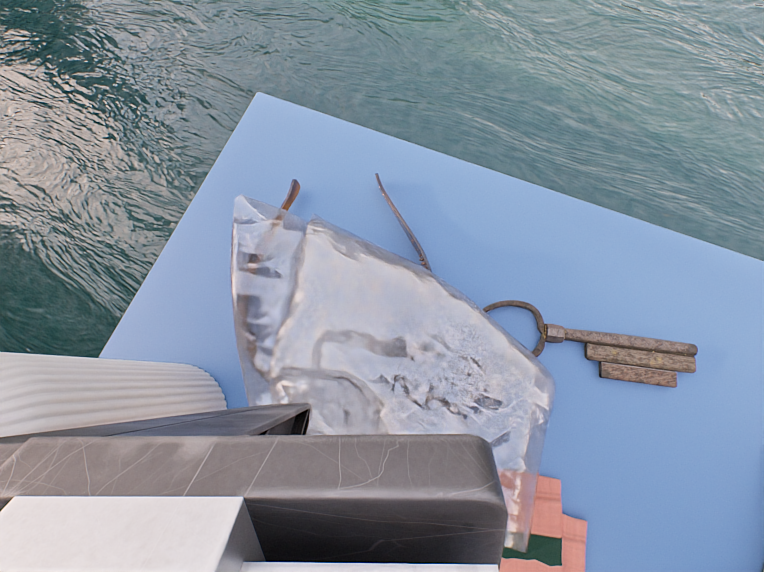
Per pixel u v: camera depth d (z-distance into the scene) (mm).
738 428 198
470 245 237
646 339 206
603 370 206
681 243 225
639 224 230
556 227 235
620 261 226
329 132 269
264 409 105
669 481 195
